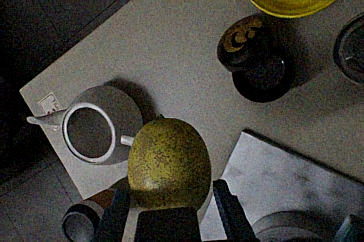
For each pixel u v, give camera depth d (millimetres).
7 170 1481
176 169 266
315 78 460
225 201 253
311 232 447
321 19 444
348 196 466
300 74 465
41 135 1577
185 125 289
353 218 395
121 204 265
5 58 1554
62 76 594
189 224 164
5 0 1490
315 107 467
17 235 1754
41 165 1612
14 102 1300
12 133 1302
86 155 557
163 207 273
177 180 266
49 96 611
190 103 526
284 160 485
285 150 483
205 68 507
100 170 607
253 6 468
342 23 437
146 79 542
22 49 1514
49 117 540
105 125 578
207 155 288
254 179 505
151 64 534
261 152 493
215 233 544
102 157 506
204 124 525
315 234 446
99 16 1359
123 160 535
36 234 1710
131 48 540
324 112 465
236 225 219
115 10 1331
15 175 1678
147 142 277
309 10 409
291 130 484
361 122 453
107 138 582
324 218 483
